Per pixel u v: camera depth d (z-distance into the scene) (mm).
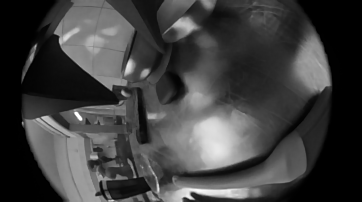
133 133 340
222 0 68
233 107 71
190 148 104
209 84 92
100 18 193
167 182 137
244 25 57
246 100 62
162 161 154
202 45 100
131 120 368
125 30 298
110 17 214
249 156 51
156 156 175
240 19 58
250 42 56
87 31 204
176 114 131
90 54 304
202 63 100
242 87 65
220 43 81
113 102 60
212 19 86
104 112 705
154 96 191
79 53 260
